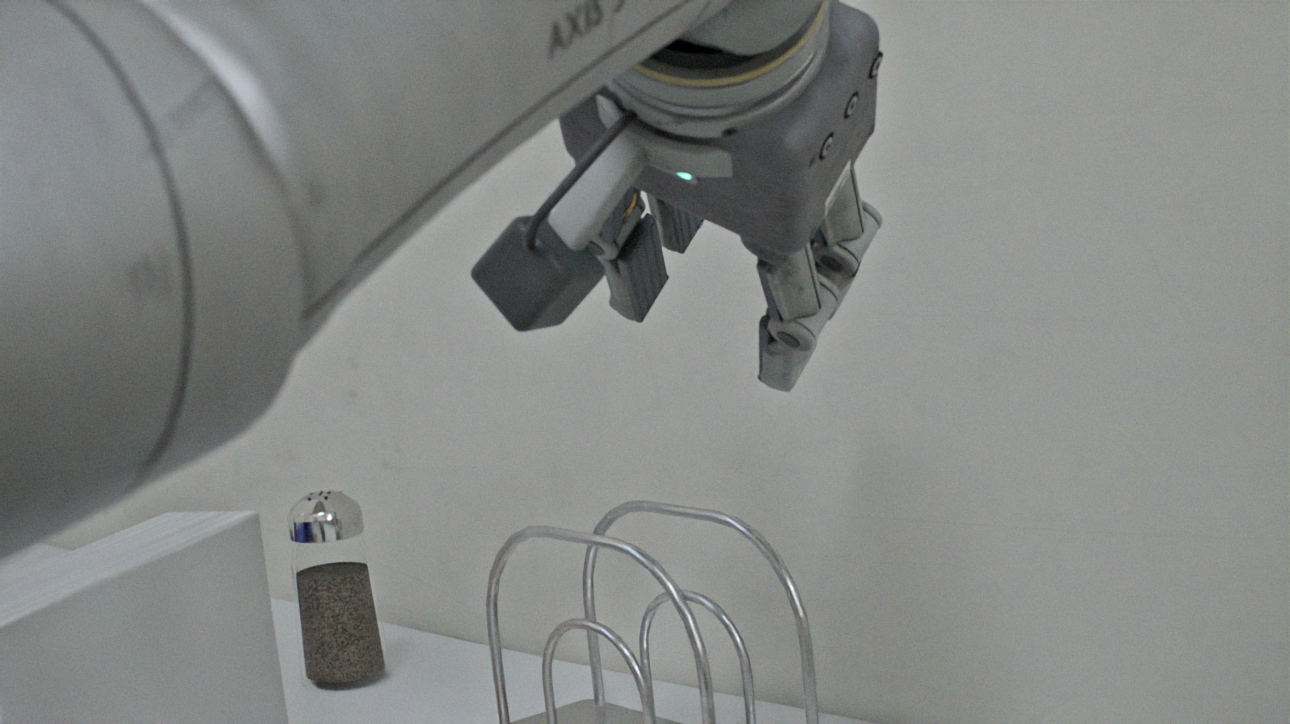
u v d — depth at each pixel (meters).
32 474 0.218
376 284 0.913
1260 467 0.584
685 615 0.628
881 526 0.705
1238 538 0.593
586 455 0.820
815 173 0.508
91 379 0.221
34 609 0.484
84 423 0.223
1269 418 0.579
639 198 0.608
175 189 0.232
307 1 0.272
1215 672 0.606
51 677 0.488
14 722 0.471
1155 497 0.615
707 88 0.475
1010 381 0.651
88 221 0.219
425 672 0.845
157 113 0.233
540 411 0.838
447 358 0.881
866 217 0.602
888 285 0.685
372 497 0.944
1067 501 0.641
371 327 0.922
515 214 0.830
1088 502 0.635
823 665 0.737
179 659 0.549
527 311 0.504
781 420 0.734
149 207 0.228
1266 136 0.564
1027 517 0.655
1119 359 0.617
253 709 0.587
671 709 0.756
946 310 0.667
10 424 0.210
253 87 0.254
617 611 0.822
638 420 0.793
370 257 0.287
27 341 0.210
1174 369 0.602
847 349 0.704
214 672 0.567
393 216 0.288
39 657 0.484
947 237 0.662
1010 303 0.646
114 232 0.222
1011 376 0.651
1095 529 0.634
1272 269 0.570
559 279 0.499
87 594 0.507
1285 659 0.586
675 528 0.787
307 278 0.264
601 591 0.827
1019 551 0.659
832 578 0.727
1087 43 0.607
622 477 0.805
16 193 0.210
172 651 0.545
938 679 0.695
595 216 0.509
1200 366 0.595
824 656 0.736
